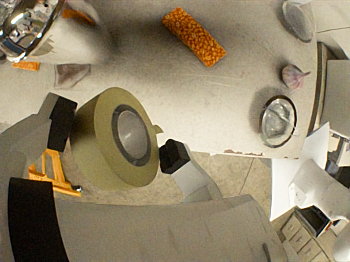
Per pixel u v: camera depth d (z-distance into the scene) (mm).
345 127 355
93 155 51
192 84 242
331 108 446
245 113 262
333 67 387
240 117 264
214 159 1321
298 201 392
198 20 205
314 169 338
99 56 169
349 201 163
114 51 208
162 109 252
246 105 257
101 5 181
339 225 945
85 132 52
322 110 520
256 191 1494
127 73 230
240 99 253
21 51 54
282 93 252
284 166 377
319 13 224
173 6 194
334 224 954
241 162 1352
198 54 214
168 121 259
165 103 249
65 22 68
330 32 276
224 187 1431
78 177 1315
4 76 187
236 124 267
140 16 198
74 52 110
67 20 68
